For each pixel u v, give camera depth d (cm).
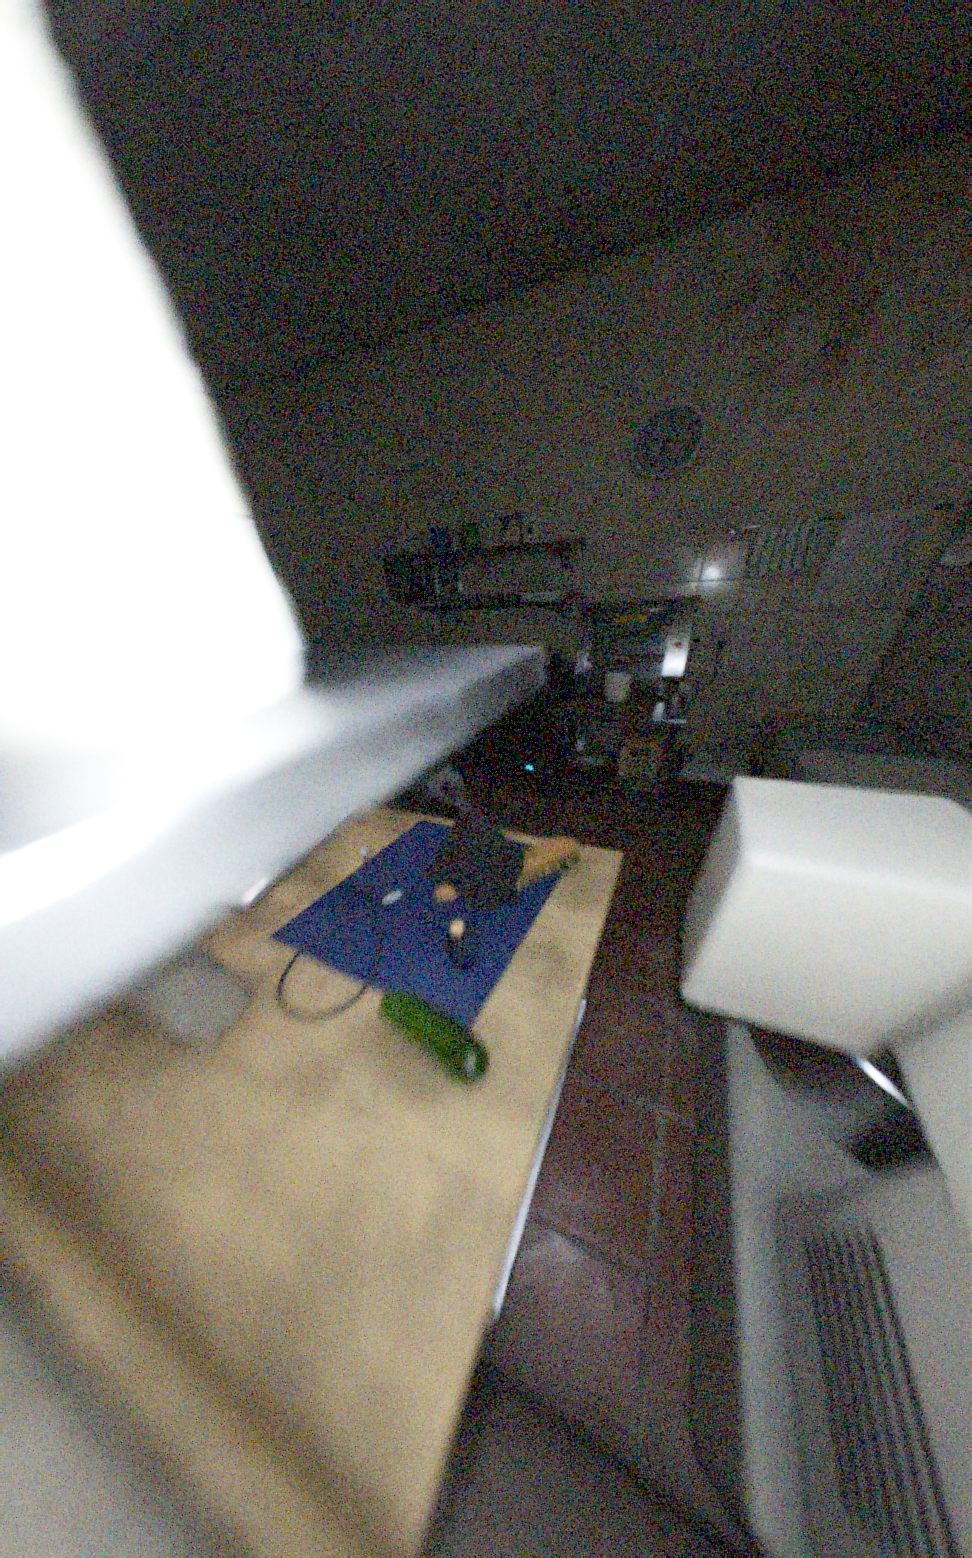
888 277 132.0
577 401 178.9
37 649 6.6
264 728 8.3
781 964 34.1
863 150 118.8
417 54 91.2
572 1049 92.1
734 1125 65.1
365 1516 20.5
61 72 84.7
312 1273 29.0
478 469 209.3
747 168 121.9
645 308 155.2
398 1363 25.3
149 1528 17.5
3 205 5.2
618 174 121.1
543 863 63.5
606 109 104.2
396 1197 32.3
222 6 82.0
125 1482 18.7
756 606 200.7
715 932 35.2
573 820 214.6
